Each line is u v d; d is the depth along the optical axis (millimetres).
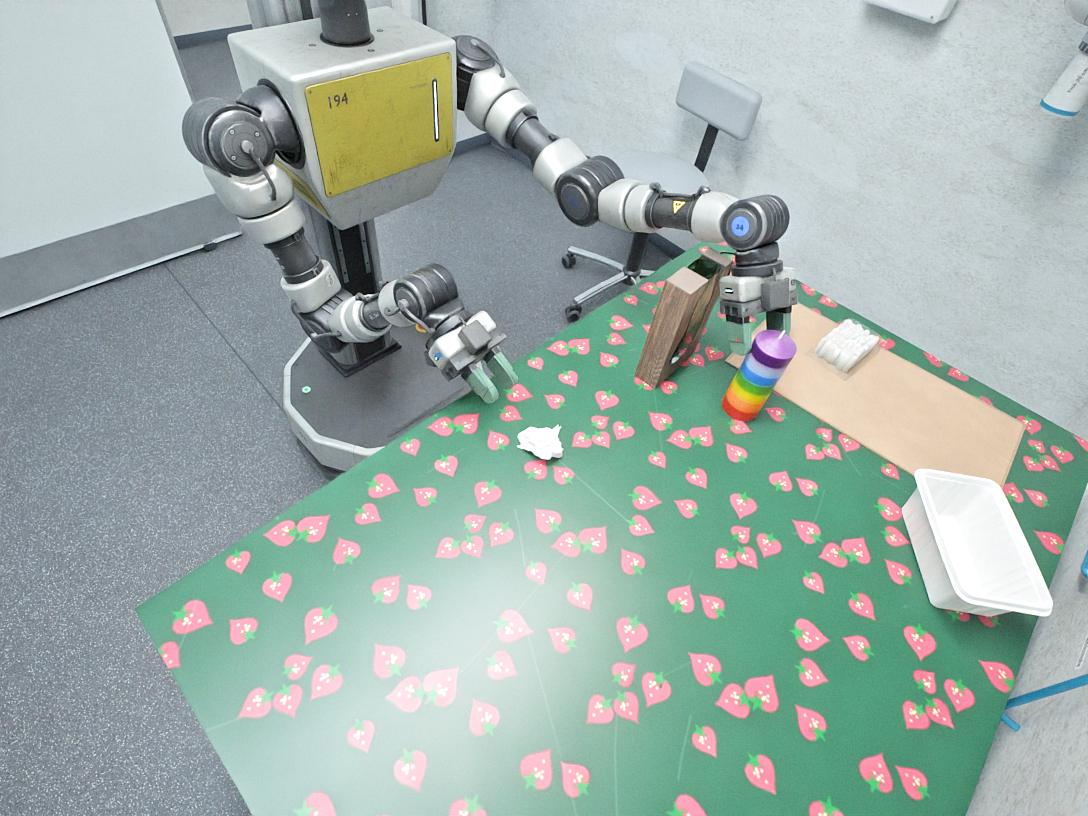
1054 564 790
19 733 1147
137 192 1894
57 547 1394
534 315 2101
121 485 1514
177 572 1381
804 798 584
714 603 709
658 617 691
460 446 825
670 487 813
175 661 612
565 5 2208
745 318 804
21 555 1373
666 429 881
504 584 700
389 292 833
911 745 625
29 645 1251
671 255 2418
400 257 2248
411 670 628
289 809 540
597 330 1012
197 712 584
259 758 563
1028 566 701
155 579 1366
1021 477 885
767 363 809
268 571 683
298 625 647
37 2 1472
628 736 606
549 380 924
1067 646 810
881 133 1644
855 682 663
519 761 582
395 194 1021
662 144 2192
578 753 591
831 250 1914
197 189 2019
